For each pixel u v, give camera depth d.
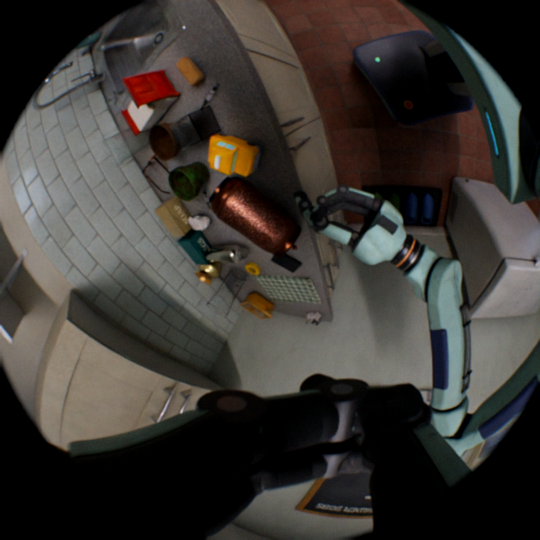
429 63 0.213
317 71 0.665
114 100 0.304
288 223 0.456
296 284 0.768
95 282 0.456
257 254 0.723
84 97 0.198
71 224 0.354
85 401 0.171
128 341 0.485
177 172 0.453
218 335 1.045
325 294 0.753
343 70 0.603
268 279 0.828
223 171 0.384
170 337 0.756
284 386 0.794
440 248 0.963
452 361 0.157
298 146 0.437
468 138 0.479
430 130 0.632
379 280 1.027
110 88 0.257
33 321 0.180
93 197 0.419
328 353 0.848
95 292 0.454
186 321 0.845
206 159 0.458
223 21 0.120
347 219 1.457
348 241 0.274
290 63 0.472
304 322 1.029
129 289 0.588
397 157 0.896
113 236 0.519
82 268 0.407
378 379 0.650
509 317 0.366
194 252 0.755
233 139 0.364
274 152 0.381
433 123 0.584
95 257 0.456
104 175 0.440
